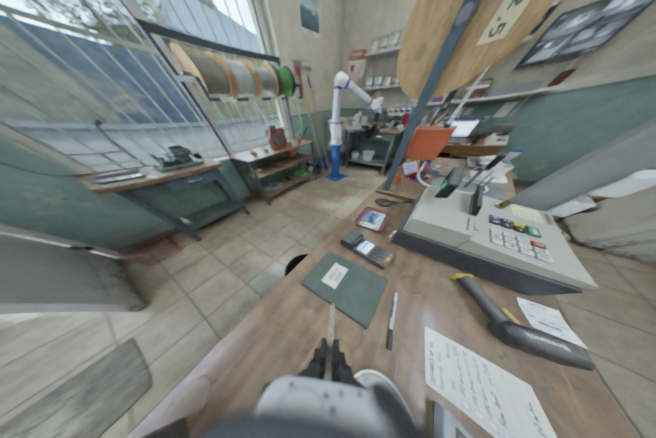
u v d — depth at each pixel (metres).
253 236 1.760
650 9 1.621
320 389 0.118
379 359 0.331
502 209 0.507
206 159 1.564
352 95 2.786
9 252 1.109
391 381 0.312
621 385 0.952
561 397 0.316
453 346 0.347
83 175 1.228
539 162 2.243
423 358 0.333
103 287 1.180
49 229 1.299
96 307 1.021
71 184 1.254
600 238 1.469
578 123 1.965
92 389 0.960
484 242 0.394
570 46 1.719
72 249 1.380
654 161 0.429
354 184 2.699
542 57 1.784
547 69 1.852
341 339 0.355
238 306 1.183
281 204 2.265
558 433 0.293
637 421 0.887
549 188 0.514
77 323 1.199
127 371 0.985
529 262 0.366
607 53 1.734
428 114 0.698
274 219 1.993
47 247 1.272
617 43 1.704
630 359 1.022
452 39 0.462
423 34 0.499
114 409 0.902
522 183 2.445
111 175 1.204
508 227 0.438
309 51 2.124
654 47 1.678
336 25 2.300
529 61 1.816
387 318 0.383
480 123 2.234
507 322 0.342
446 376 0.318
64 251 1.325
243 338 0.364
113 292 1.159
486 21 0.450
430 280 0.455
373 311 0.382
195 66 1.217
